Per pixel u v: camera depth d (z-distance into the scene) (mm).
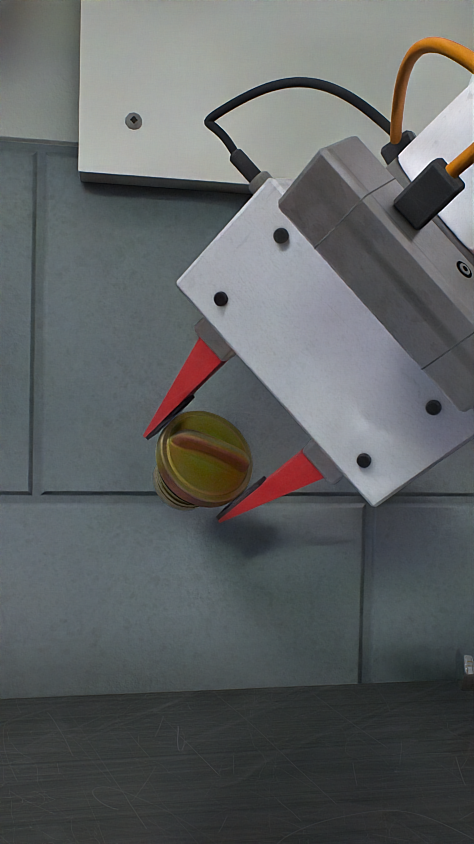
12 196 402
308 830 281
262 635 432
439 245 217
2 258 402
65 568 412
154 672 422
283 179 285
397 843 274
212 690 423
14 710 389
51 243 406
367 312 276
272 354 297
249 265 288
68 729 367
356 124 415
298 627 435
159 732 366
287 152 408
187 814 291
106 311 412
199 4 398
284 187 278
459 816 294
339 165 207
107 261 411
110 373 413
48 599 411
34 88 402
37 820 284
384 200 211
